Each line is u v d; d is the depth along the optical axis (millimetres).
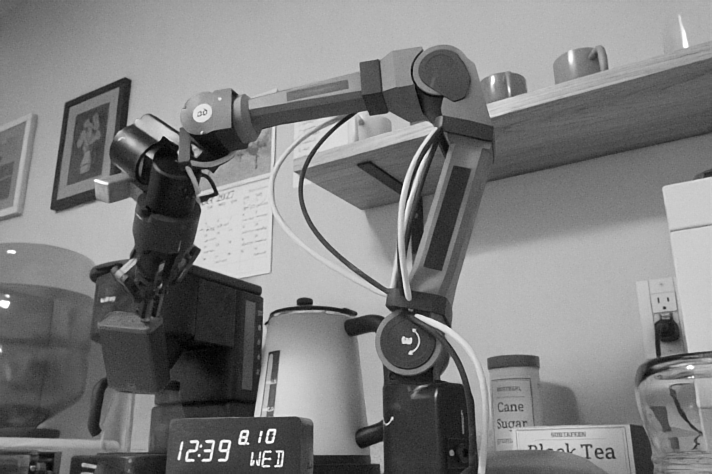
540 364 1052
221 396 1107
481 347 1111
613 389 986
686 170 1012
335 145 1393
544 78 1178
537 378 965
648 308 985
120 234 1696
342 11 1485
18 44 2253
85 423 1581
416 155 646
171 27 1812
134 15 1924
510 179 1162
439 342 618
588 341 1023
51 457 1082
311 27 1524
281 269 1384
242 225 1470
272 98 764
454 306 1156
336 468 793
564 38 1178
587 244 1062
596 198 1073
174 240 793
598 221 1062
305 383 836
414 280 647
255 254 1427
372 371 1208
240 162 1526
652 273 999
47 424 1654
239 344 1135
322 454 805
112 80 1897
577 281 1055
